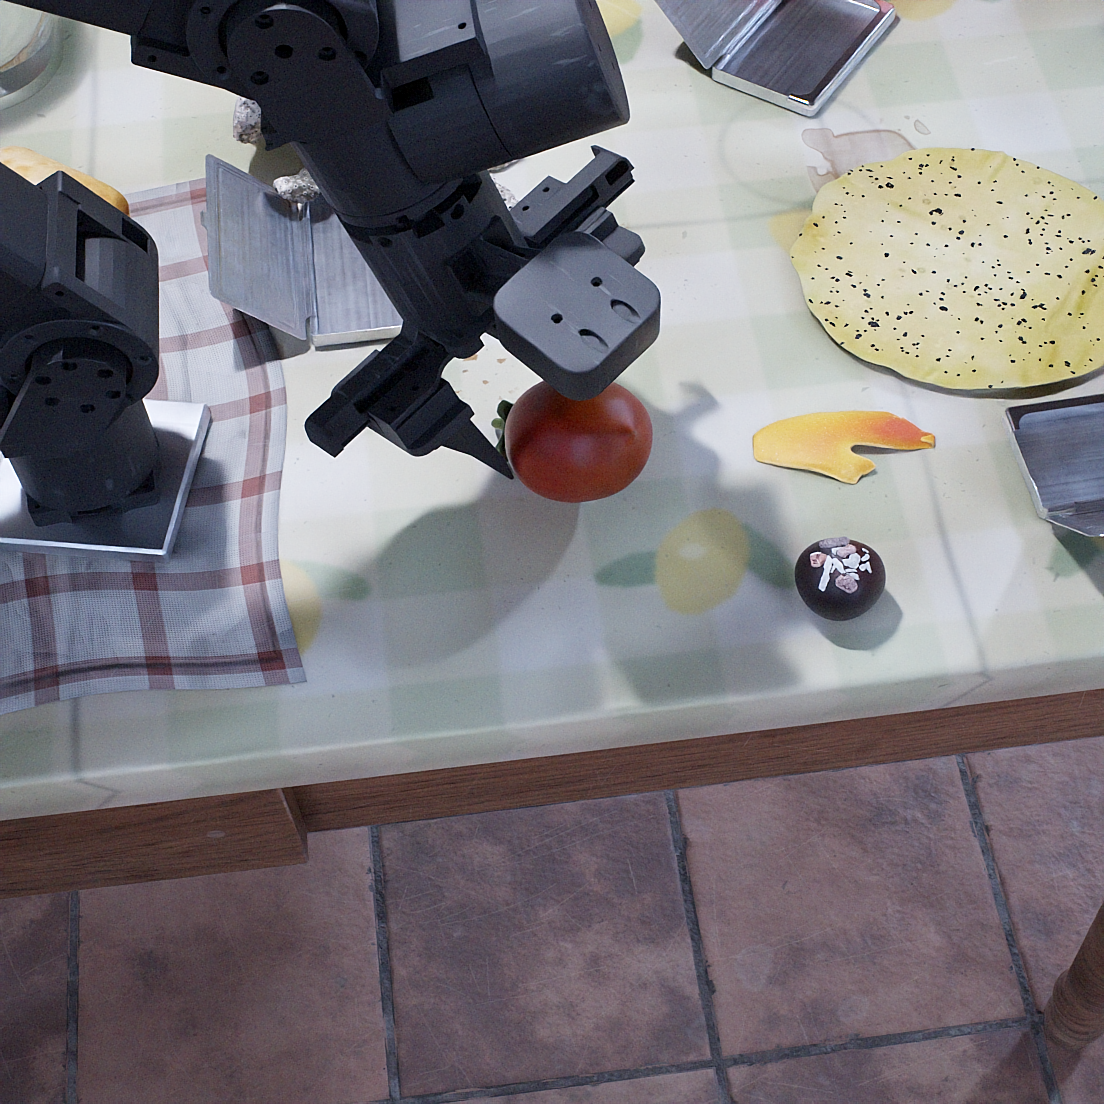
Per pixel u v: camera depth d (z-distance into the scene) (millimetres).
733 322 857
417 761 757
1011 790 1558
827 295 859
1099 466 805
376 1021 1457
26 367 701
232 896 1519
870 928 1491
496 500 803
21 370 698
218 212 848
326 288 872
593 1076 1431
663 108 939
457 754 756
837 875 1518
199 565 786
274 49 572
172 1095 1426
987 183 902
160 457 806
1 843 828
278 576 782
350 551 789
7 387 705
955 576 775
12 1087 1432
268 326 861
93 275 693
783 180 908
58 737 741
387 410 700
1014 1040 1436
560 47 606
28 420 710
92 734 741
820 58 956
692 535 790
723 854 1531
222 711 746
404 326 712
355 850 1540
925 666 751
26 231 669
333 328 858
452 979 1475
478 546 789
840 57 944
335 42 573
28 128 942
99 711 747
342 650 761
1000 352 839
